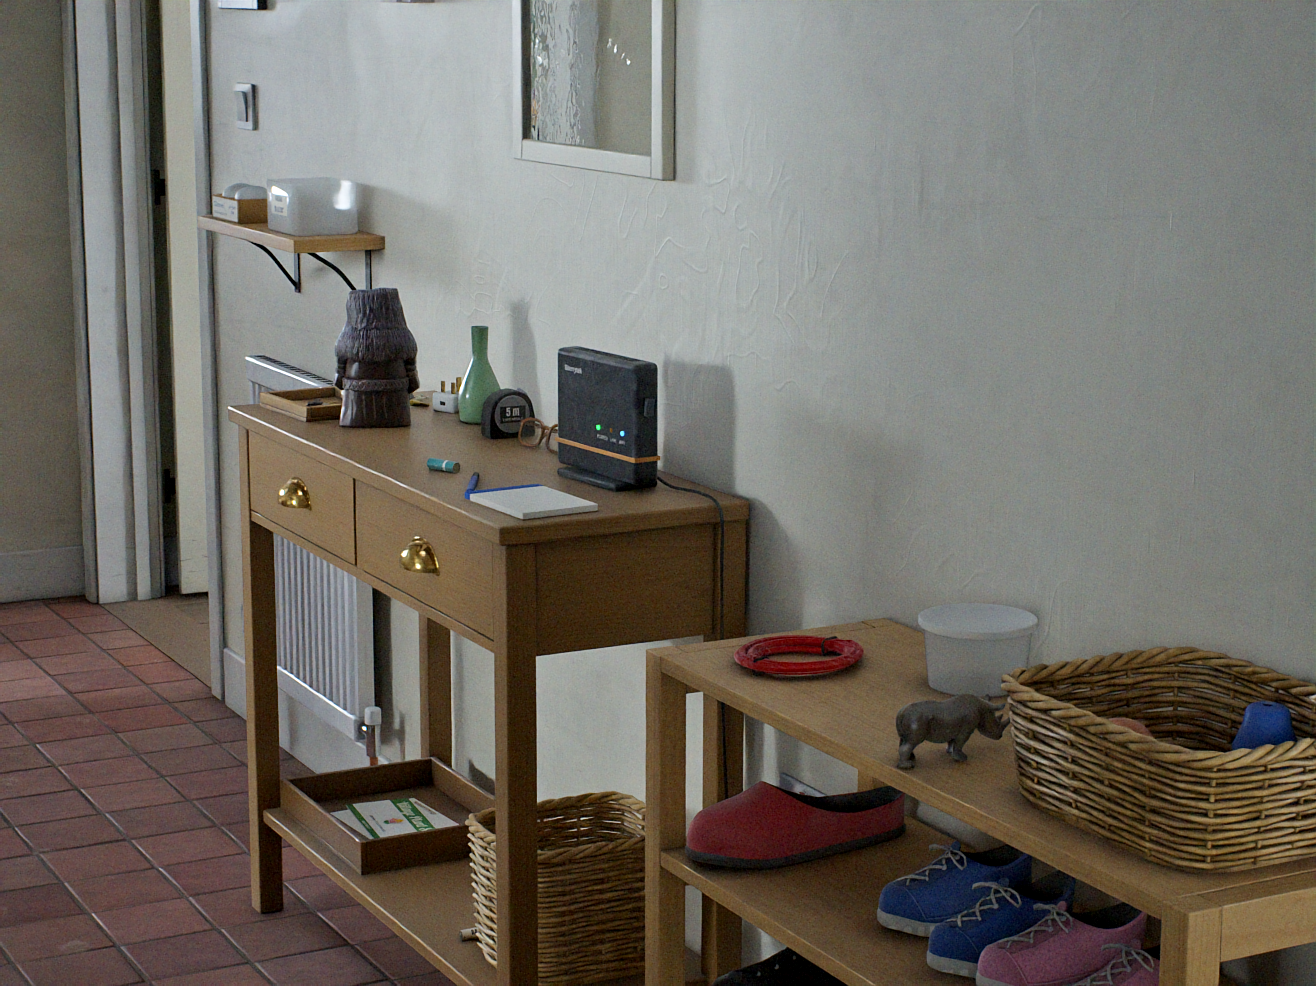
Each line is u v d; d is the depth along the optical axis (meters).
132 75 5.875
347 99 4.365
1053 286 2.659
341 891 4.155
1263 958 2.458
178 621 5.890
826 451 3.086
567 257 3.666
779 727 2.577
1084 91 2.584
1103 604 2.631
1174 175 2.473
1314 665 2.359
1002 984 2.404
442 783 4.088
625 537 3.166
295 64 4.572
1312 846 2.154
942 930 2.466
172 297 5.963
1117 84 2.537
